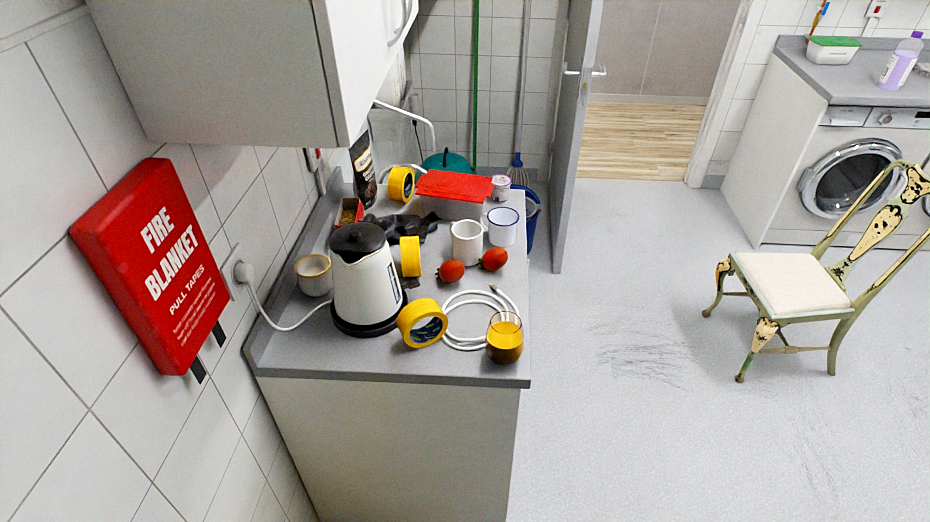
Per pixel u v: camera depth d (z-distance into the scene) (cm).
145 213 69.2
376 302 111.1
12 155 54.4
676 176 343.7
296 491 140.4
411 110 208.2
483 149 322.2
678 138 385.5
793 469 188.3
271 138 73.9
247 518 111.9
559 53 280.8
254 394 112.7
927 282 267.3
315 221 139.7
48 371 59.9
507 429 120.4
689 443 195.4
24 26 55.8
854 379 219.5
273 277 119.9
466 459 130.5
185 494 88.4
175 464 85.1
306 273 125.9
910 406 209.8
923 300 257.1
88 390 66.0
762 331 194.6
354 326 114.5
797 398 211.7
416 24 274.9
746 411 206.5
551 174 317.4
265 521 121.2
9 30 54.1
